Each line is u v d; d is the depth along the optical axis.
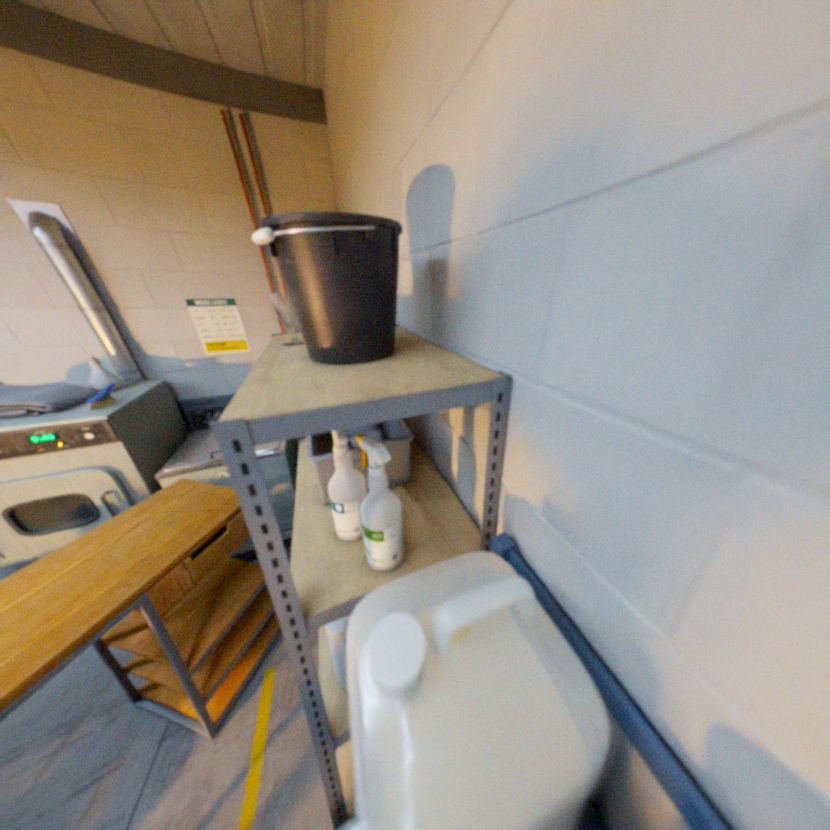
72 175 1.777
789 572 0.245
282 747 1.419
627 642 0.390
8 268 1.840
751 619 0.273
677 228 0.266
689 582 0.310
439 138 0.620
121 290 1.989
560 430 0.422
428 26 0.606
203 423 2.281
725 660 0.298
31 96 1.670
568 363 0.388
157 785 1.385
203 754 1.434
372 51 0.925
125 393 1.903
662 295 0.280
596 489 0.383
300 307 0.579
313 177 2.070
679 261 0.267
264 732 1.463
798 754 0.274
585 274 0.347
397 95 0.794
